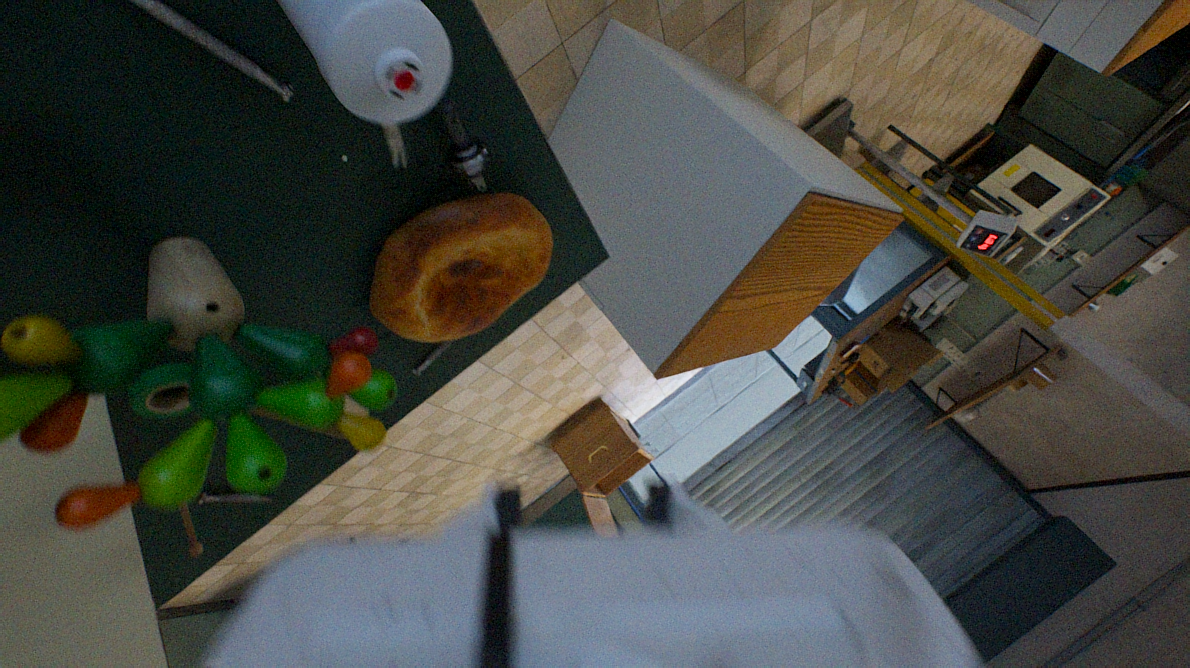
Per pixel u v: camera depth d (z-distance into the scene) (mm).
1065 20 1859
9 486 404
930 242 2870
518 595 156
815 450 4230
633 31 1519
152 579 769
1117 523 3672
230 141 396
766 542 174
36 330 289
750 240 1276
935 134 3699
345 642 146
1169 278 4049
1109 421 2617
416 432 2639
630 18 1532
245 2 340
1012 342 2845
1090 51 1845
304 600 158
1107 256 4207
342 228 509
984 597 3530
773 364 6477
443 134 495
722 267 1331
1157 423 2366
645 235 1478
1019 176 3942
